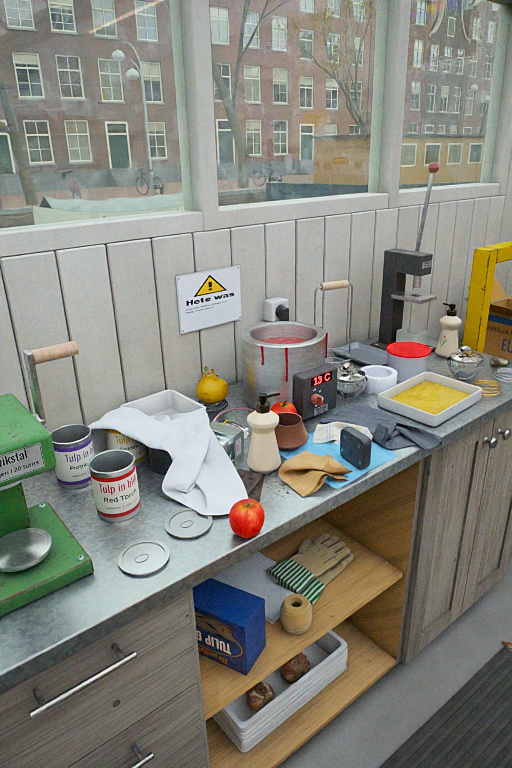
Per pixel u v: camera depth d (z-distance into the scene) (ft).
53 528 3.183
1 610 2.675
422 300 5.643
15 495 3.067
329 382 4.581
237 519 3.133
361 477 3.781
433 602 5.442
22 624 2.650
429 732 5.028
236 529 3.150
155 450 3.804
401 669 5.699
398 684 5.537
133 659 2.801
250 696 4.891
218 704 3.814
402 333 5.961
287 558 5.186
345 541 5.390
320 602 4.667
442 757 4.810
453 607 5.755
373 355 5.952
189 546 3.161
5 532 3.095
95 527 3.341
